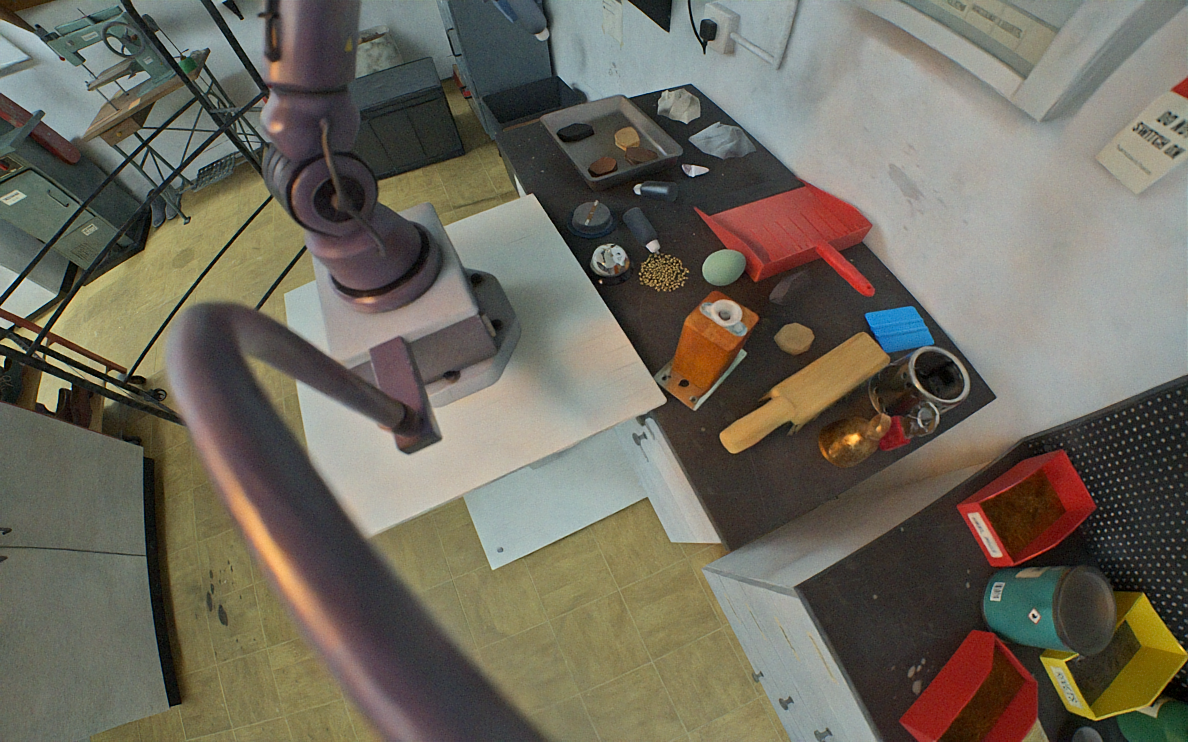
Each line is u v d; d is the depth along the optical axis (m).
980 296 0.552
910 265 0.651
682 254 0.704
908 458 0.839
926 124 0.507
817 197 0.751
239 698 1.089
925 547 0.489
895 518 0.629
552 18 1.538
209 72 1.699
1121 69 0.260
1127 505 0.393
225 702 1.081
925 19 0.353
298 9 0.211
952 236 0.555
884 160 0.604
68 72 1.384
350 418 0.573
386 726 0.070
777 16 0.635
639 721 1.073
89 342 1.755
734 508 0.525
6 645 0.673
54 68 1.345
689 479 0.552
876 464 0.539
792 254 0.638
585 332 0.617
